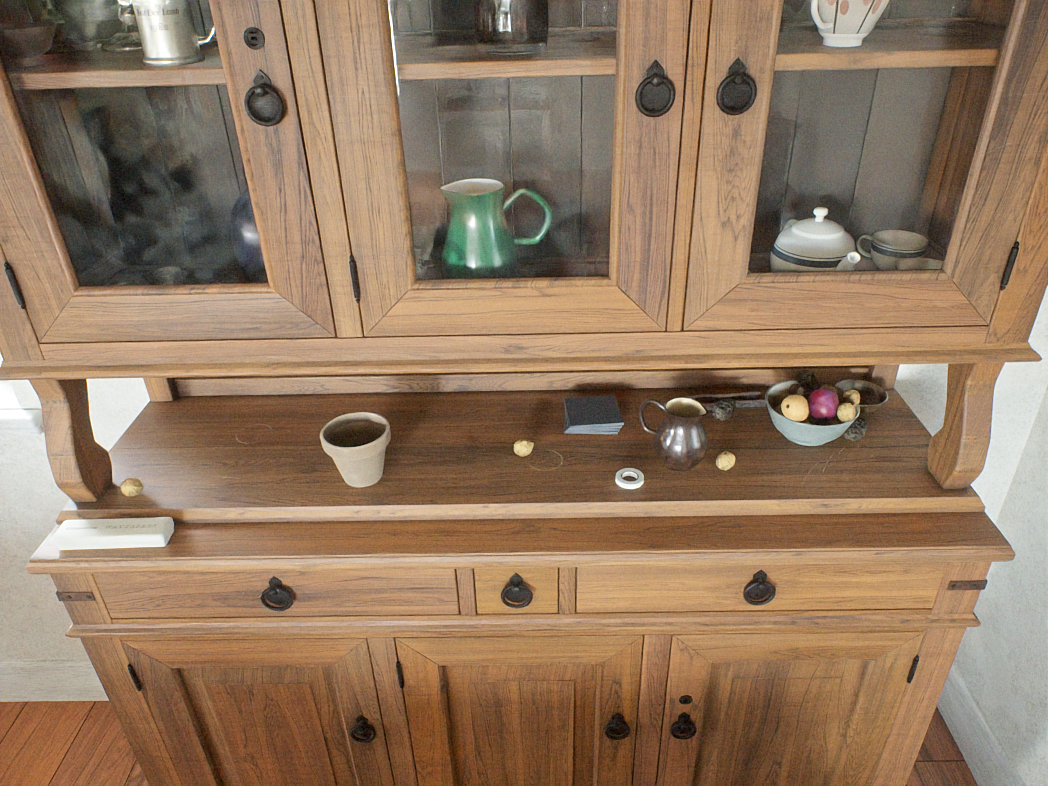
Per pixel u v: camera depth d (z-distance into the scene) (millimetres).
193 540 1249
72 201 1295
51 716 2101
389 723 1443
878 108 1303
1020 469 1717
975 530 1224
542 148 1341
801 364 1123
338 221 1033
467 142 1337
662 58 926
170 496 1309
